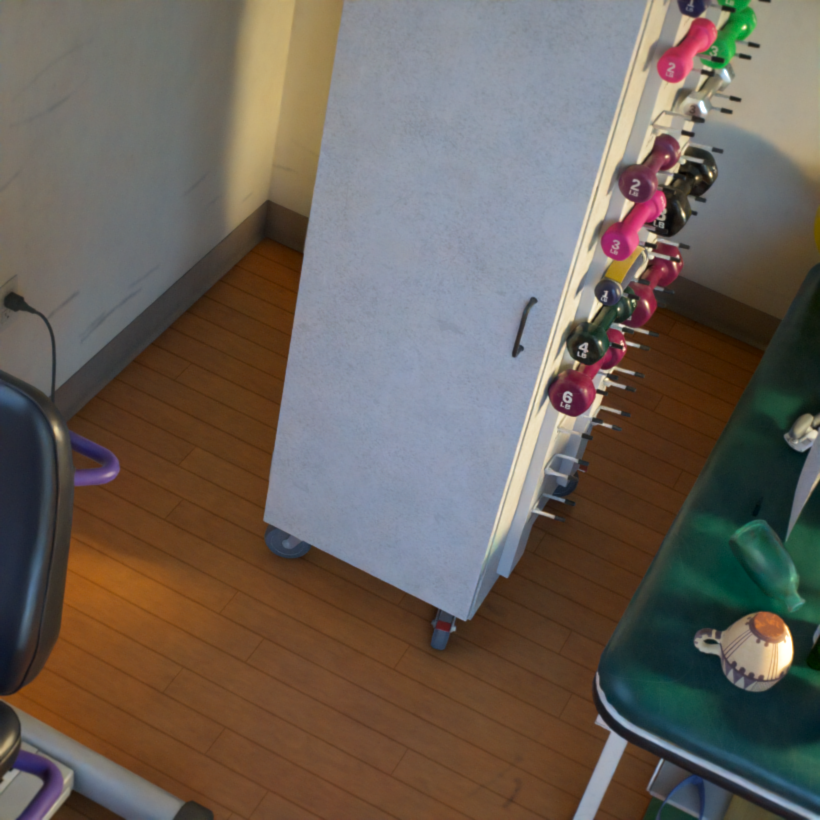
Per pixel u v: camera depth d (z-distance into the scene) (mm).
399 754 3015
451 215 2550
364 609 3264
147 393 3623
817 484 3014
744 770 2526
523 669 3219
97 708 2973
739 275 4059
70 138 3027
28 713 2937
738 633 2576
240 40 3525
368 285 2712
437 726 3079
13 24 2682
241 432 3582
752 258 4013
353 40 2446
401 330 2736
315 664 3139
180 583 3231
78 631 3097
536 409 2766
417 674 3164
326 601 3263
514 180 2458
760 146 3828
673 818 2924
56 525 2122
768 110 3766
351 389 2869
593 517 3575
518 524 3056
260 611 3213
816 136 3747
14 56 2728
